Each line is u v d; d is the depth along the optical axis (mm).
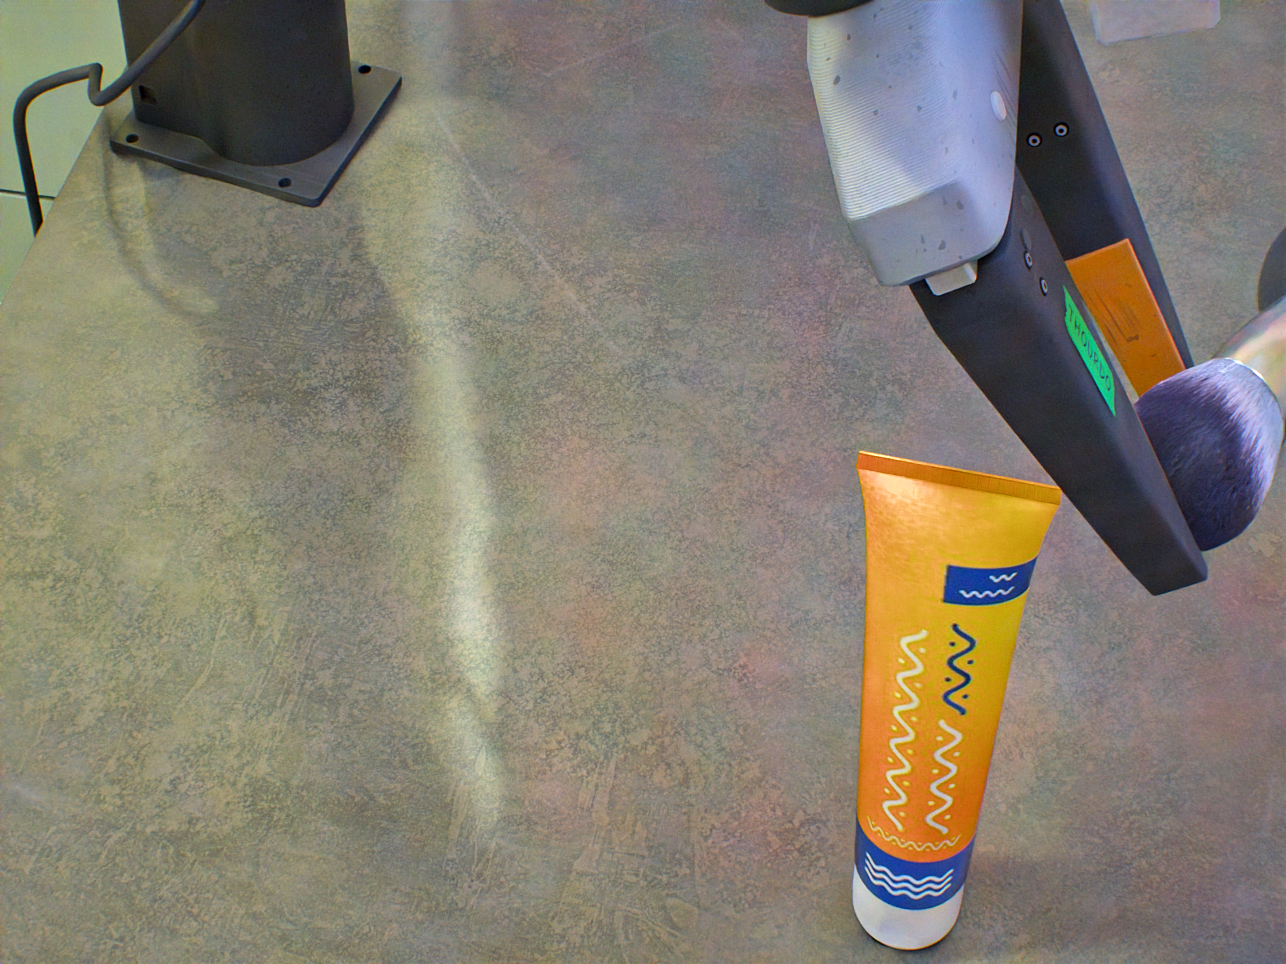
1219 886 751
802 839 765
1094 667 807
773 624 820
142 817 770
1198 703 797
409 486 860
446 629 819
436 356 901
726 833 766
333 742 789
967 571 632
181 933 742
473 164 970
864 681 677
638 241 941
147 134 977
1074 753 785
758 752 786
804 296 921
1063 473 560
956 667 653
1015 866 757
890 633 654
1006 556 629
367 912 747
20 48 1611
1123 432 555
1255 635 816
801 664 809
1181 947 737
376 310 917
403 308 918
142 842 764
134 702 799
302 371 897
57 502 856
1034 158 594
